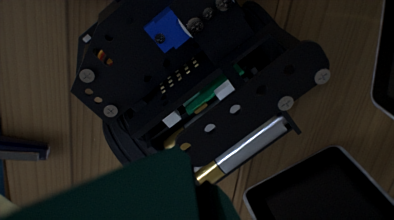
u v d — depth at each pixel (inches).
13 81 6.94
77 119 7.58
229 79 4.75
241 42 5.19
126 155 6.34
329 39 7.87
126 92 5.88
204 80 5.20
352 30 7.88
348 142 9.41
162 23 5.20
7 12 6.34
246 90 3.93
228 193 9.43
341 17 7.68
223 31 5.06
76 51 6.91
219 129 4.11
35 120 7.41
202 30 4.99
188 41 5.68
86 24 6.71
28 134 7.52
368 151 9.71
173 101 5.31
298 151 9.22
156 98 5.73
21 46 6.67
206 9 4.81
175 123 6.18
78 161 8.07
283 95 4.02
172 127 6.20
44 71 6.97
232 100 3.96
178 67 5.86
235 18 5.00
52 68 6.97
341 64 8.24
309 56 3.89
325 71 3.94
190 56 5.81
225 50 5.20
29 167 7.89
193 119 5.96
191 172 2.31
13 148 7.11
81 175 8.26
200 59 6.02
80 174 8.24
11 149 7.10
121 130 6.36
